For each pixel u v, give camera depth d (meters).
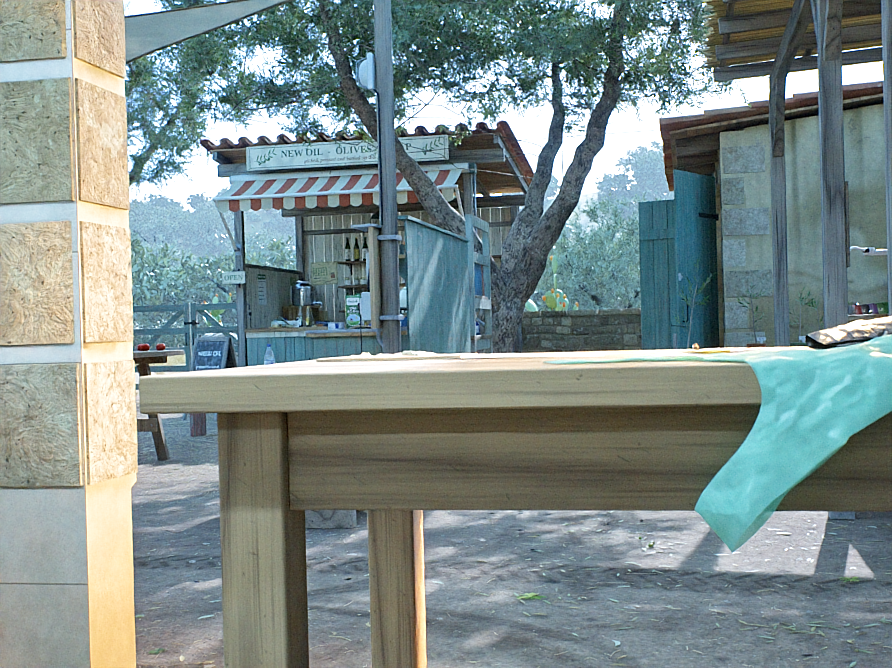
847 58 7.797
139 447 9.189
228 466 1.276
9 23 2.144
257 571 1.271
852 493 1.165
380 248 5.917
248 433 1.271
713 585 3.801
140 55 7.102
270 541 1.267
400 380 1.197
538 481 1.226
